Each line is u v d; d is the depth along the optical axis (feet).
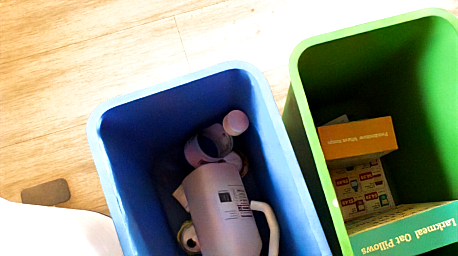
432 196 3.202
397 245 2.761
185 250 3.556
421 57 2.887
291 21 3.946
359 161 3.458
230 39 3.917
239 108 3.095
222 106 3.062
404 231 2.773
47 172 3.741
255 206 3.346
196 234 3.562
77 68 3.865
